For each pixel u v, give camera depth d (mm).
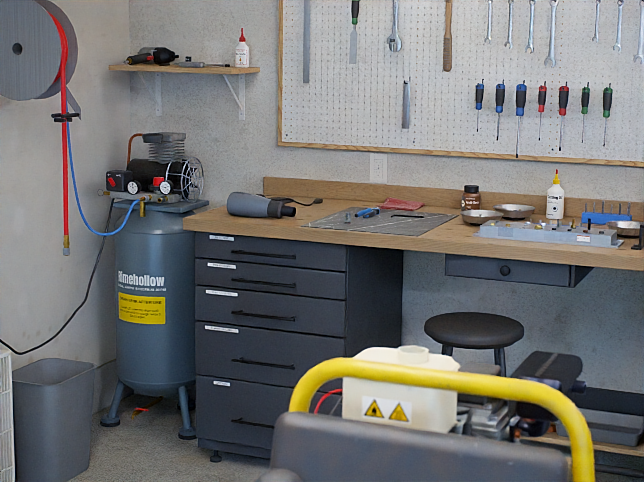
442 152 4543
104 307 5003
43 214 4559
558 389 1726
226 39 4845
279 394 4283
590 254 3734
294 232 4109
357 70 4626
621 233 3974
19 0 3978
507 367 4609
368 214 4291
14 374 4282
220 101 4898
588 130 4327
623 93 4260
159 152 4724
